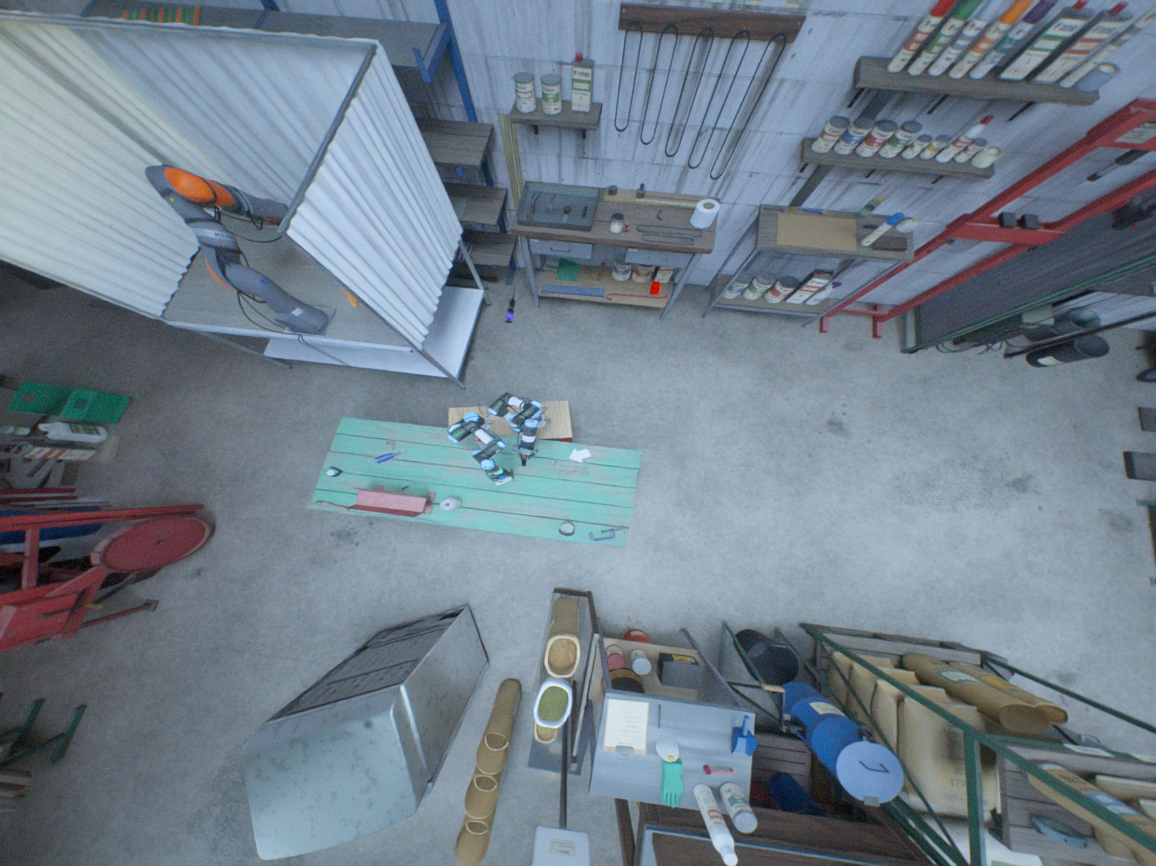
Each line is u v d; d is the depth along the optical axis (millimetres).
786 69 1319
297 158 1596
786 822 1323
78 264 1488
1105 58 1185
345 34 1264
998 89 1209
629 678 1842
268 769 1180
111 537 1759
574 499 1596
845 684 1839
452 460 1643
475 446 1658
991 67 1187
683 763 1320
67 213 1433
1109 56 1179
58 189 1391
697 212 1763
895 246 1801
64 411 2215
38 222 1356
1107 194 1492
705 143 1633
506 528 1566
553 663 1571
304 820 1145
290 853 1125
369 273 1254
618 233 1829
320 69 1203
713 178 1748
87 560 2101
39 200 1357
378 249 1280
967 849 1334
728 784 1294
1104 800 1002
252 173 1700
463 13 1270
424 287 1651
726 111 1487
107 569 1753
